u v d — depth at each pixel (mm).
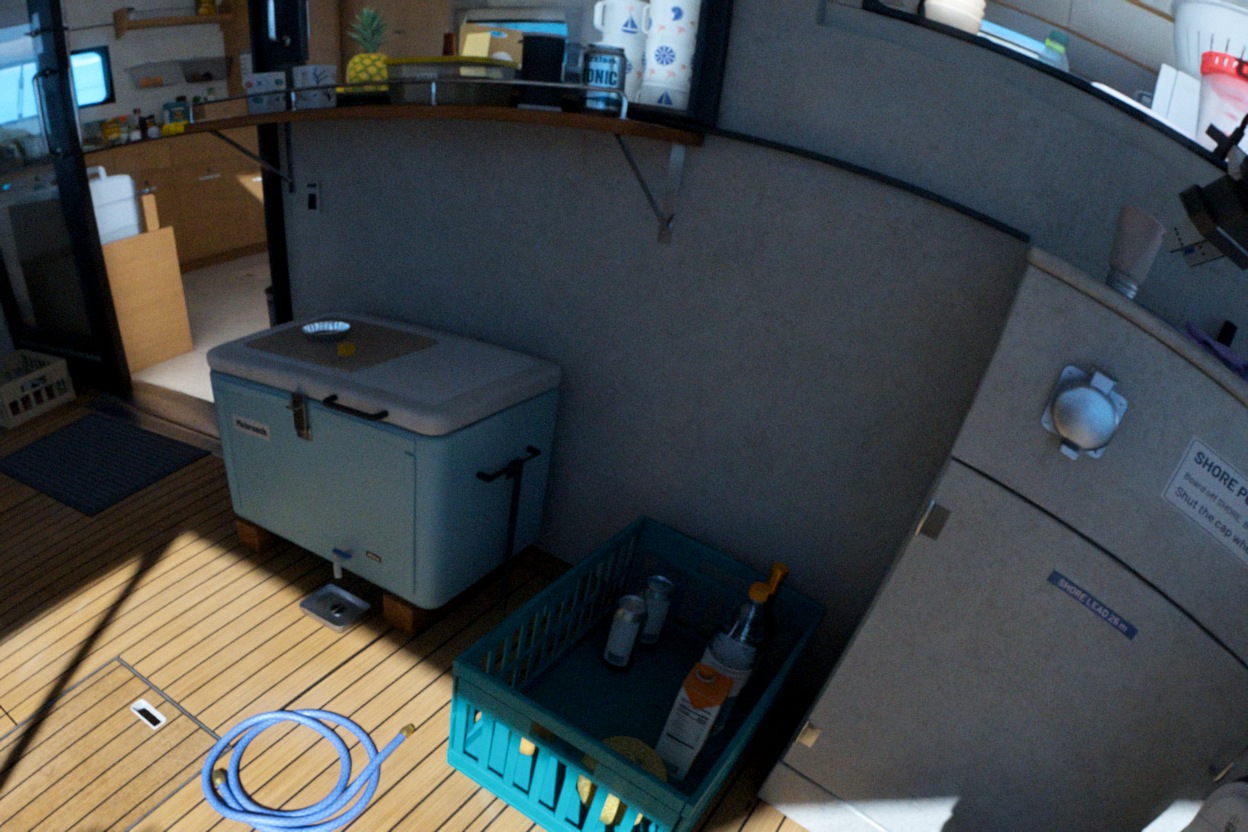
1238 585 396
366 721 1235
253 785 1154
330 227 1257
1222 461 344
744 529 1167
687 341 991
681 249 878
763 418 998
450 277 1188
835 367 853
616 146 803
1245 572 381
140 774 1173
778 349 897
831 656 1203
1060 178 409
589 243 967
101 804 1136
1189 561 434
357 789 1125
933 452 830
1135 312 328
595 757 906
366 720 1236
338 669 1319
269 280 3209
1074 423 442
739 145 689
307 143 1112
